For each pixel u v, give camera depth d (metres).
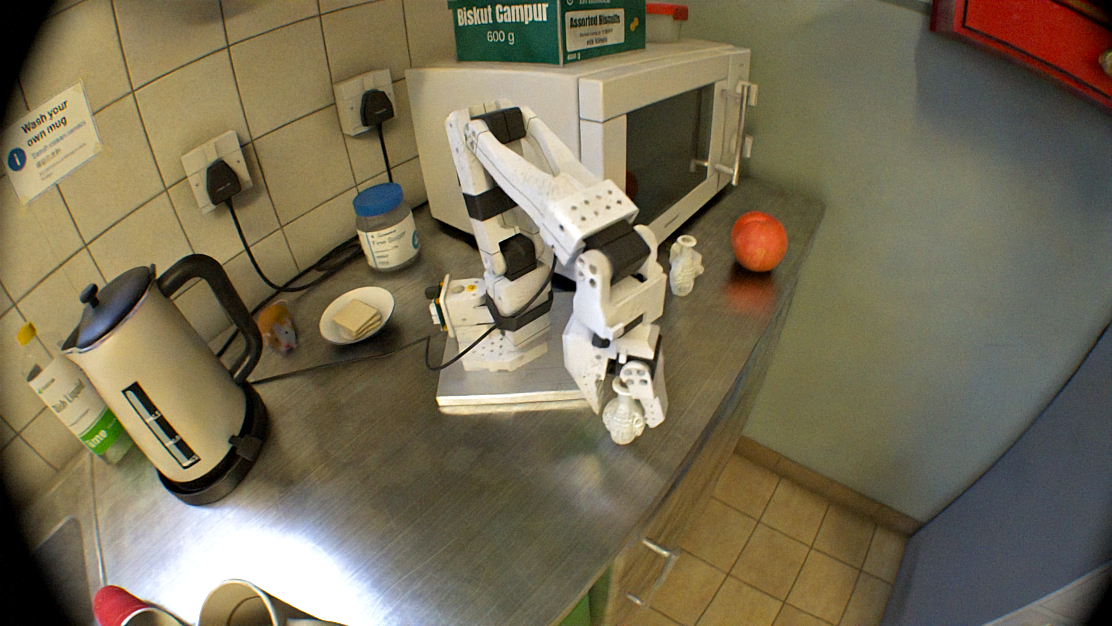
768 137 0.777
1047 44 0.211
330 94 0.548
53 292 0.264
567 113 0.420
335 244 0.669
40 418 0.256
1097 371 0.382
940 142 0.540
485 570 0.301
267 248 0.562
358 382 0.455
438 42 0.658
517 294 0.386
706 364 0.464
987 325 0.611
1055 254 0.443
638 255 0.263
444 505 0.346
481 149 0.291
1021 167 0.440
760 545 1.084
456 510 0.343
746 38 0.685
